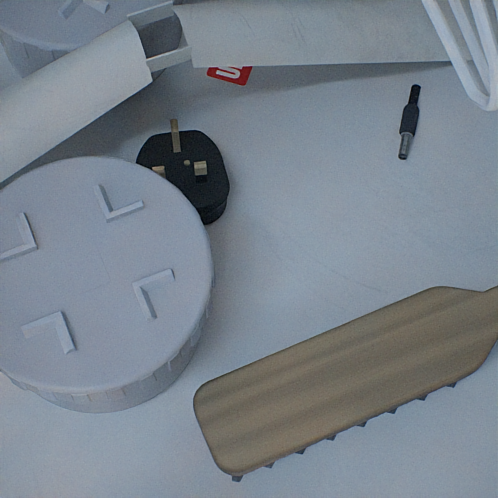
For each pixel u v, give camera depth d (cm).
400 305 51.7
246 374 50.2
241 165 58.6
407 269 56.3
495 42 22.1
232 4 53.3
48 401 52.6
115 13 54.1
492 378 54.0
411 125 58.8
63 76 51.2
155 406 53.2
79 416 52.9
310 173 58.5
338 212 57.5
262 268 56.2
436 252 56.7
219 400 49.7
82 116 51.7
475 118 60.0
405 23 57.6
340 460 52.2
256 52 52.8
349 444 52.6
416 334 51.1
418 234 57.1
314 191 58.0
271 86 60.6
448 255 56.6
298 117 59.8
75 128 52.1
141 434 52.6
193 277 48.4
